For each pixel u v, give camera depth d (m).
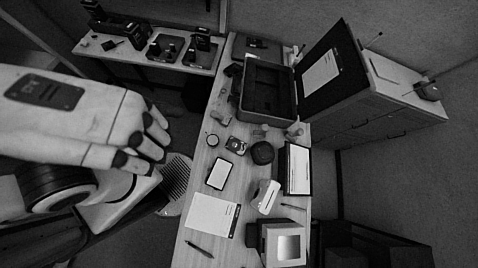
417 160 0.883
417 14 0.562
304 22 0.733
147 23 0.764
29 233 0.245
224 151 0.585
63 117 0.093
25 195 0.189
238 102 0.589
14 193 0.184
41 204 0.196
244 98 0.605
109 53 0.722
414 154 0.907
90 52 0.704
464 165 0.657
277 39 0.872
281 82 0.676
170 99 1.613
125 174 0.391
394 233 0.924
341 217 1.430
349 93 0.360
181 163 1.156
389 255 0.643
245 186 0.552
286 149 0.556
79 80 0.113
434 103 0.738
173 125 1.517
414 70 0.840
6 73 0.077
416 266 0.639
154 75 1.430
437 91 0.686
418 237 0.786
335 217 1.467
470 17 0.516
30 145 0.080
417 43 0.680
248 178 0.564
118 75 1.485
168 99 1.609
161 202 0.928
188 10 0.753
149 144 0.155
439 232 0.699
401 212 0.914
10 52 0.620
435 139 0.802
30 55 0.634
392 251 0.645
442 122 0.732
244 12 0.739
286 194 0.499
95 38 0.743
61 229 0.299
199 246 0.454
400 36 0.672
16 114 0.076
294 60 0.777
